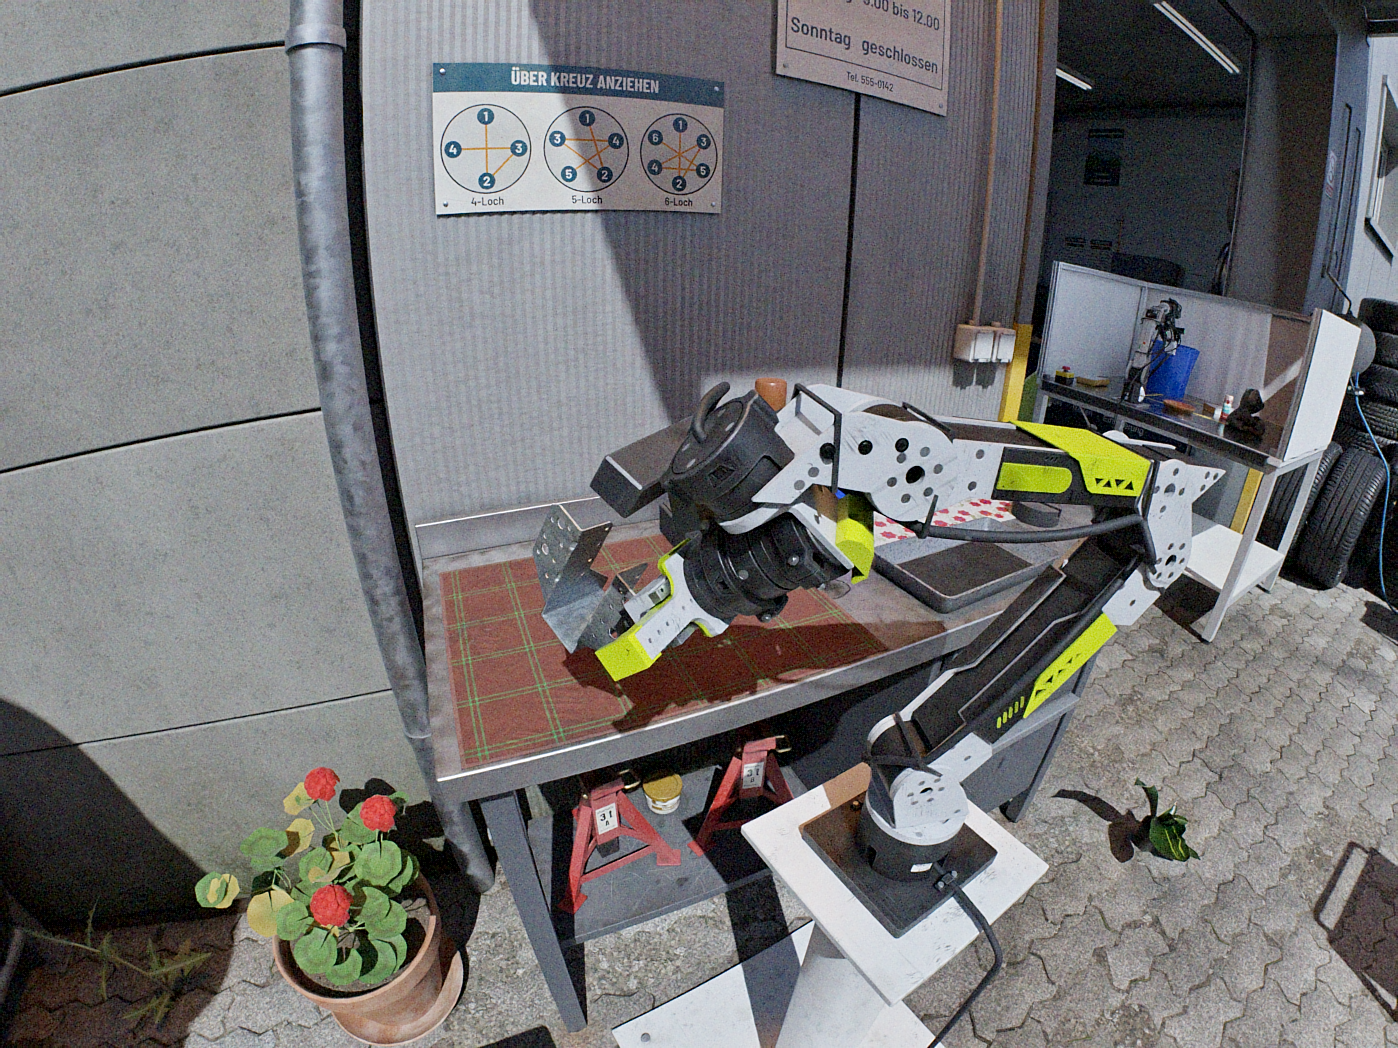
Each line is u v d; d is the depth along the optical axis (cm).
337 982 67.9
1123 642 214.4
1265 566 225.0
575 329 91.2
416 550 94.1
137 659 79.9
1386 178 281.5
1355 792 129.4
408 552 96.5
